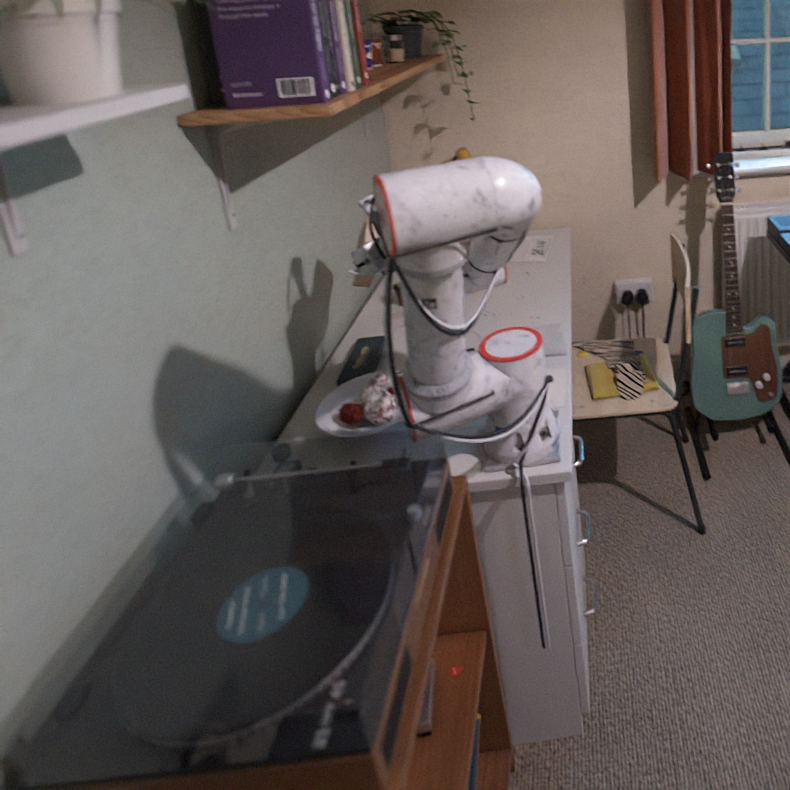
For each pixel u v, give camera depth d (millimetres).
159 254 936
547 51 2149
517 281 1862
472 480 1079
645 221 2347
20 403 673
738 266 2338
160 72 968
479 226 837
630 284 2366
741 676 1386
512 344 1115
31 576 662
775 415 2296
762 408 2144
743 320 2389
